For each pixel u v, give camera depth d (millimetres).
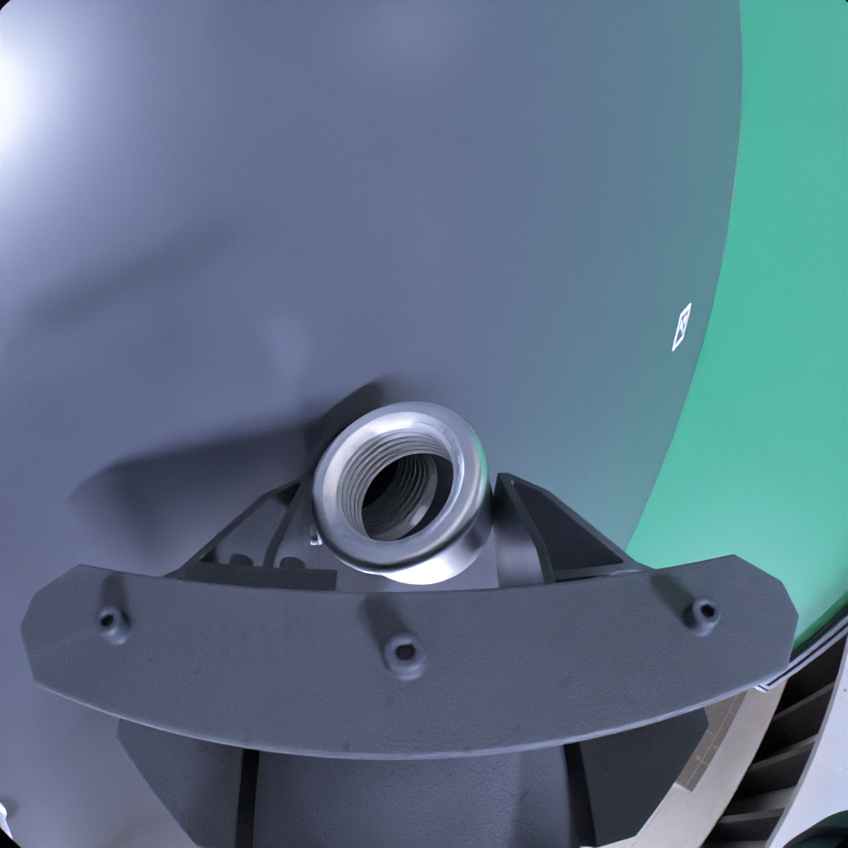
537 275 186
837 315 440
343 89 88
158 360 88
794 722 1605
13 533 70
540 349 215
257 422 116
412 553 92
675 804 2059
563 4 118
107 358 78
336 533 101
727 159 402
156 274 79
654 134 220
